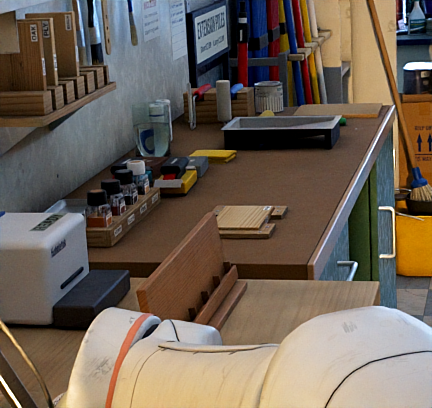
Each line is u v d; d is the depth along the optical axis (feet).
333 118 9.508
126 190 7.610
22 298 5.470
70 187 8.136
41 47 6.672
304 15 13.857
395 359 1.194
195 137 9.839
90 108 8.527
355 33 16.352
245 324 5.416
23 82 6.727
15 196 7.221
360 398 1.149
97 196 6.805
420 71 16.786
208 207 7.544
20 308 5.485
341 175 8.208
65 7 8.039
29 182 7.434
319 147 9.170
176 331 2.106
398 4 25.895
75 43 7.200
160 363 1.780
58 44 7.210
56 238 5.522
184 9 11.025
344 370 1.193
